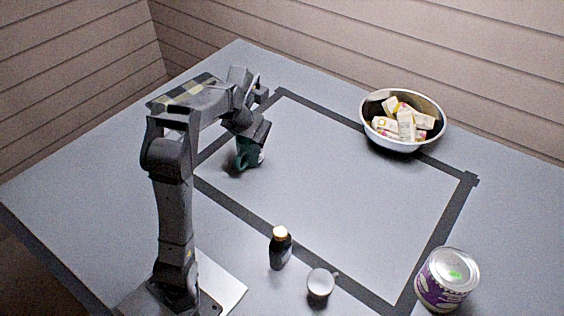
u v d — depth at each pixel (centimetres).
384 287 86.3
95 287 86.8
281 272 89.0
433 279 76.3
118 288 86.6
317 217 99.7
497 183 107.4
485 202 102.8
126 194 105.4
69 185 107.8
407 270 89.2
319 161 113.6
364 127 113.7
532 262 90.6
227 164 113.0
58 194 105.6
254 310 82.9
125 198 104.4
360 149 117.1
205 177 109.5
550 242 94.3
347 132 122.5
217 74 145.7
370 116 123.1
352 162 113.3
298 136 121.3
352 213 100.5
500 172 110.2
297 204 102.6
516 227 97.3
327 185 107.2
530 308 83.0
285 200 103.6
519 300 84.3
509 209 101.2
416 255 91.9
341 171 110.8
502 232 96.3
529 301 84.1
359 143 118.9
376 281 87.3
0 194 105.7
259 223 98.4
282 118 127.5
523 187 106.3
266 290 86.0
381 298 84.6
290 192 105.5
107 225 98.4
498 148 117.0
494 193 104.9
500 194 104.6
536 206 101.8
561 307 83.2
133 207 102.3
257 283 87.2
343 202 103.0
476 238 95.1
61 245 94.4
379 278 87.8
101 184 107.9
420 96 119.6
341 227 97.5
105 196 104.9
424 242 94.3
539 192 105.1
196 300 82.2
